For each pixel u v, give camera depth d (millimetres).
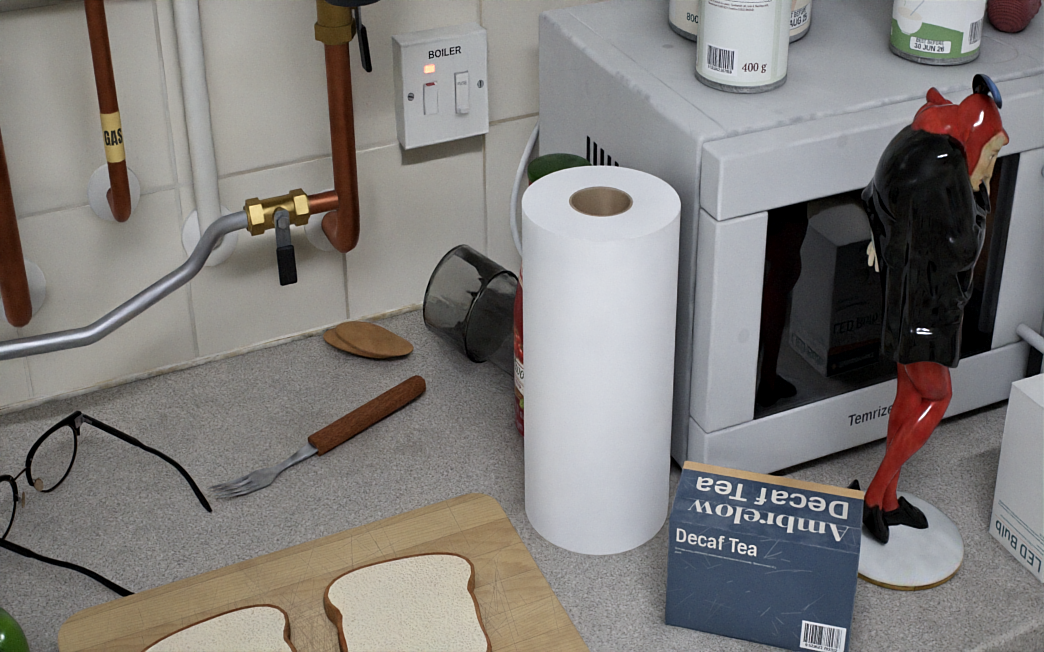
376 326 1245
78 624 912
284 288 1242
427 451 1111
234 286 1219
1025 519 971
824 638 899
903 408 953
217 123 1155
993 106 866
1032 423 948
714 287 961
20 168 1096
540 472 995
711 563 902
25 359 1159
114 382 1198
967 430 1129
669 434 1003
